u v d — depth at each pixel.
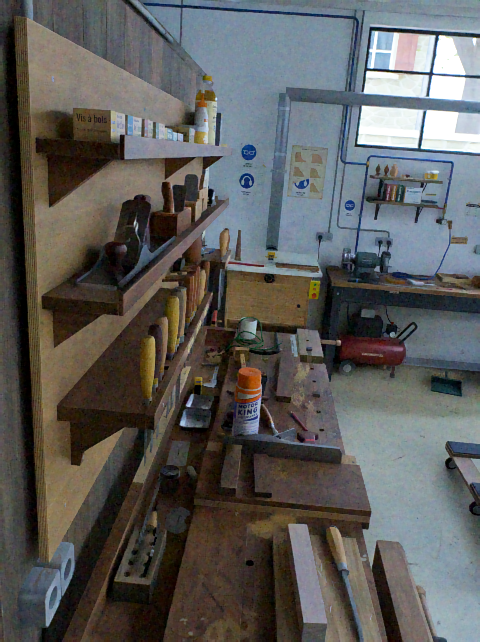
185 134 1.479
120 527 1.327
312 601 1.056
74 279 0.941
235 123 4.473
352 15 4.185
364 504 1.427
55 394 0.928
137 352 1.200
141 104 1.325
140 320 1.418
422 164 4.472
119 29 1.230
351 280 4.194
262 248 4.764
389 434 3.686
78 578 1.289
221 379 2.373
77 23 0.984
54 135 0.829
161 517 1.466
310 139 4.471
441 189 4.520
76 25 0.980
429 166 4.473
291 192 4.605
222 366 2.516
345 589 1.151
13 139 0.785
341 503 1.424
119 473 1.603
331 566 1.213
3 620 0.895
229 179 4.608
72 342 0.989
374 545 2.611
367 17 4.182
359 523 1.408
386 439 3.616
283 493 1.447
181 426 1.908
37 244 0.803
